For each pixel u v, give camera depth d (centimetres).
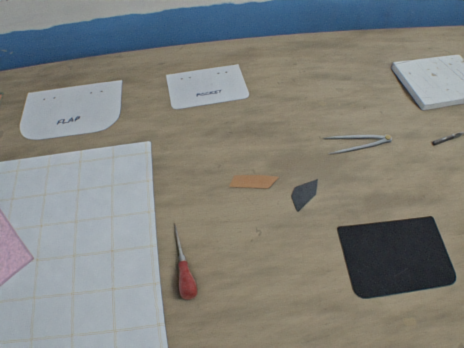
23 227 69.2
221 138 81.9
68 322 59.1
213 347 57.3
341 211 71.5
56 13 92.1
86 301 61.2
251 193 73.9
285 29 108.8
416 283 62.7
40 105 88.2
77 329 58.4
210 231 69.2
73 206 72.0
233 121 84.8
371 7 106.4
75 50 102.3
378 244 67.2
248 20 104.4
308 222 70.2
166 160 78.5
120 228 69.3
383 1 105.2
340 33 104.9
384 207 71.9
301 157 79.0
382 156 79.2
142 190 74.2
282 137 82.1
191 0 96.6
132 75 94.1
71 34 98.0
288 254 66.5
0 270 63.7
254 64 96.3
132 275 64.1
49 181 75.4
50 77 94.4
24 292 61.8
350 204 72.4
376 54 99.6
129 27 99.8
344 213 71.2
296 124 84.3
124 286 62.9
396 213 71.1
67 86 92.2
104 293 62.1
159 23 100.5
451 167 77.5
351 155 79.3
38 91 91.4
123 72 94.9
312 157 79.0
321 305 61.1
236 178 75.7
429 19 112.5
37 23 93.2
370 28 112.7
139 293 62.2
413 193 73.7
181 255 65.0
